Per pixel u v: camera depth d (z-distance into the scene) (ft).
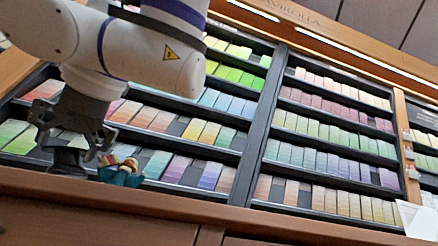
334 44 5.174
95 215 1.554
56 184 1.475
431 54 8.157
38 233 1.410
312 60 5.096
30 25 1.280
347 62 5.938
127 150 2.958
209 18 4.502
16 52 2.836
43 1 1.263
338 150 4.252
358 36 5.350
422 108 5.959
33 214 1.442
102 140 2.994
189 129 3.360
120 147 2.947
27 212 1.436
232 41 4.686
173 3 1.505
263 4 4.531
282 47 4.835
